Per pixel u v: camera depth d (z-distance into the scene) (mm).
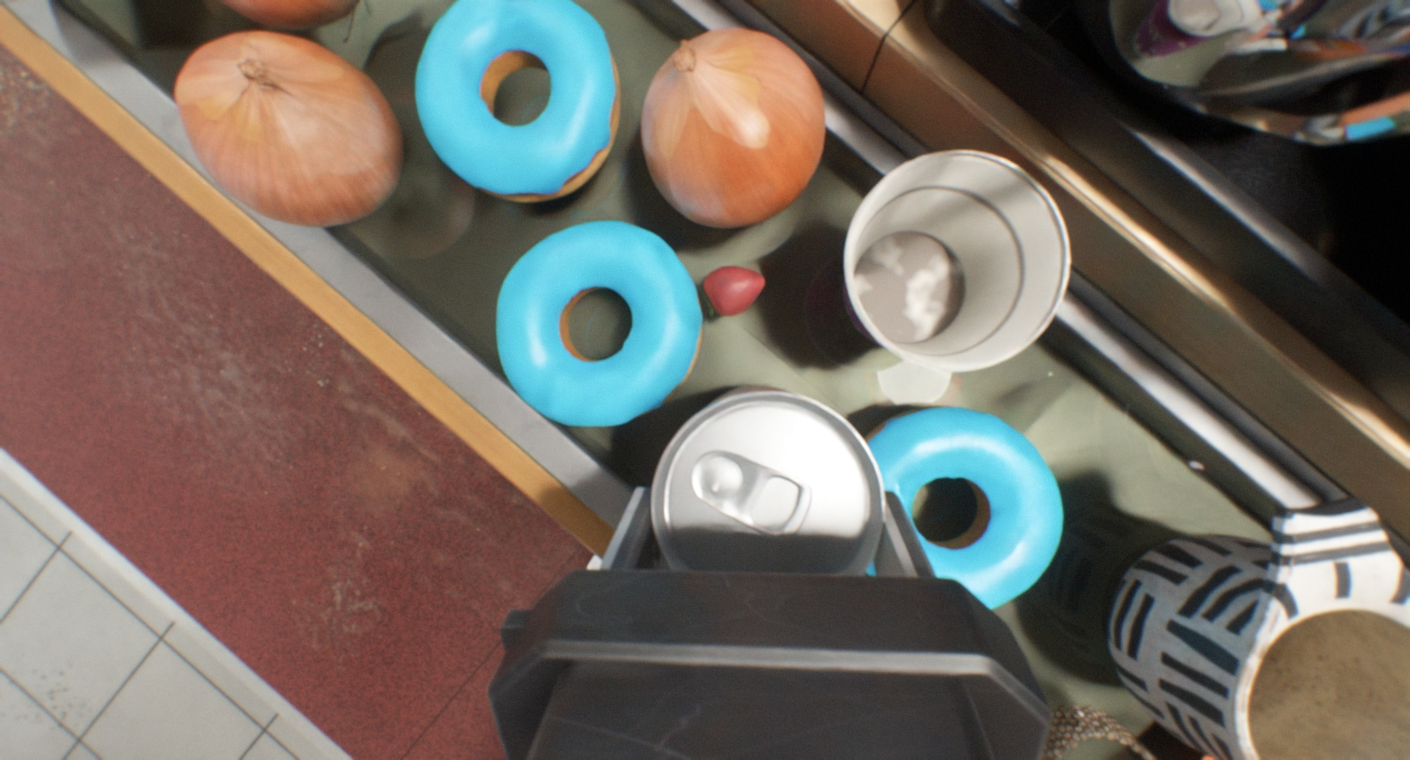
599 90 254
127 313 1206
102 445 1215
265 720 1210
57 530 1225
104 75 298
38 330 1217
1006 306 227
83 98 305
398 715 1195
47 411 1220
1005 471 246
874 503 177
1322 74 110
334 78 234
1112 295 257
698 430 182
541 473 297
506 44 262
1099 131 195
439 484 1180
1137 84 177
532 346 257
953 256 264
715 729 101
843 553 180
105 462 1216
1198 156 192
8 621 1235
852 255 206
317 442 1191
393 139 259
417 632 1189
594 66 252
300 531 1197
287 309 1188
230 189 237
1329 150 189
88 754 1232
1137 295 243
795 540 181
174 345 1203
